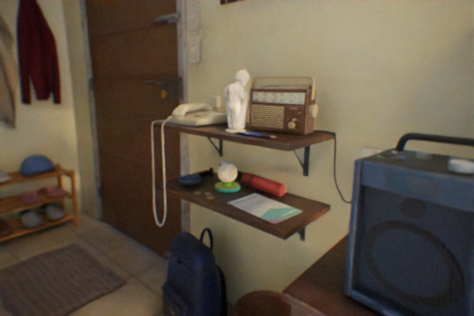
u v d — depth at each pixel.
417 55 0.842
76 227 2.210
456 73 0.796
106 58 1.929
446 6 0.795
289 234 0.867
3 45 1.963
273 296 1.158
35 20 2.038
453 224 0.517
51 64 2.146
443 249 0.548
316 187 1.089
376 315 0.621
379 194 0.615
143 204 1.875
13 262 1.824
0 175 1.867
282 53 1.106
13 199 2.069
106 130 2.064
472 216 0.499
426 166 0.558
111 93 1.952
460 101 0.798
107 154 2.101
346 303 0.649
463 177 0.503
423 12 0.824
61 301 1.491
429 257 0.549
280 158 1.172
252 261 1.344
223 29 1.273
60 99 2.194
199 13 1.346
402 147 0.682
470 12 0.771
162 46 1.552
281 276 1.249
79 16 2.077
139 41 1.675
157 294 1.536
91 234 2.122
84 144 2.316
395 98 0.888
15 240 2.061
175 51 1.492
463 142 0.606
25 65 2.037
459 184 0.498
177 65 1.496
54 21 2.194
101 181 2.216
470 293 0.515
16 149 2.131
